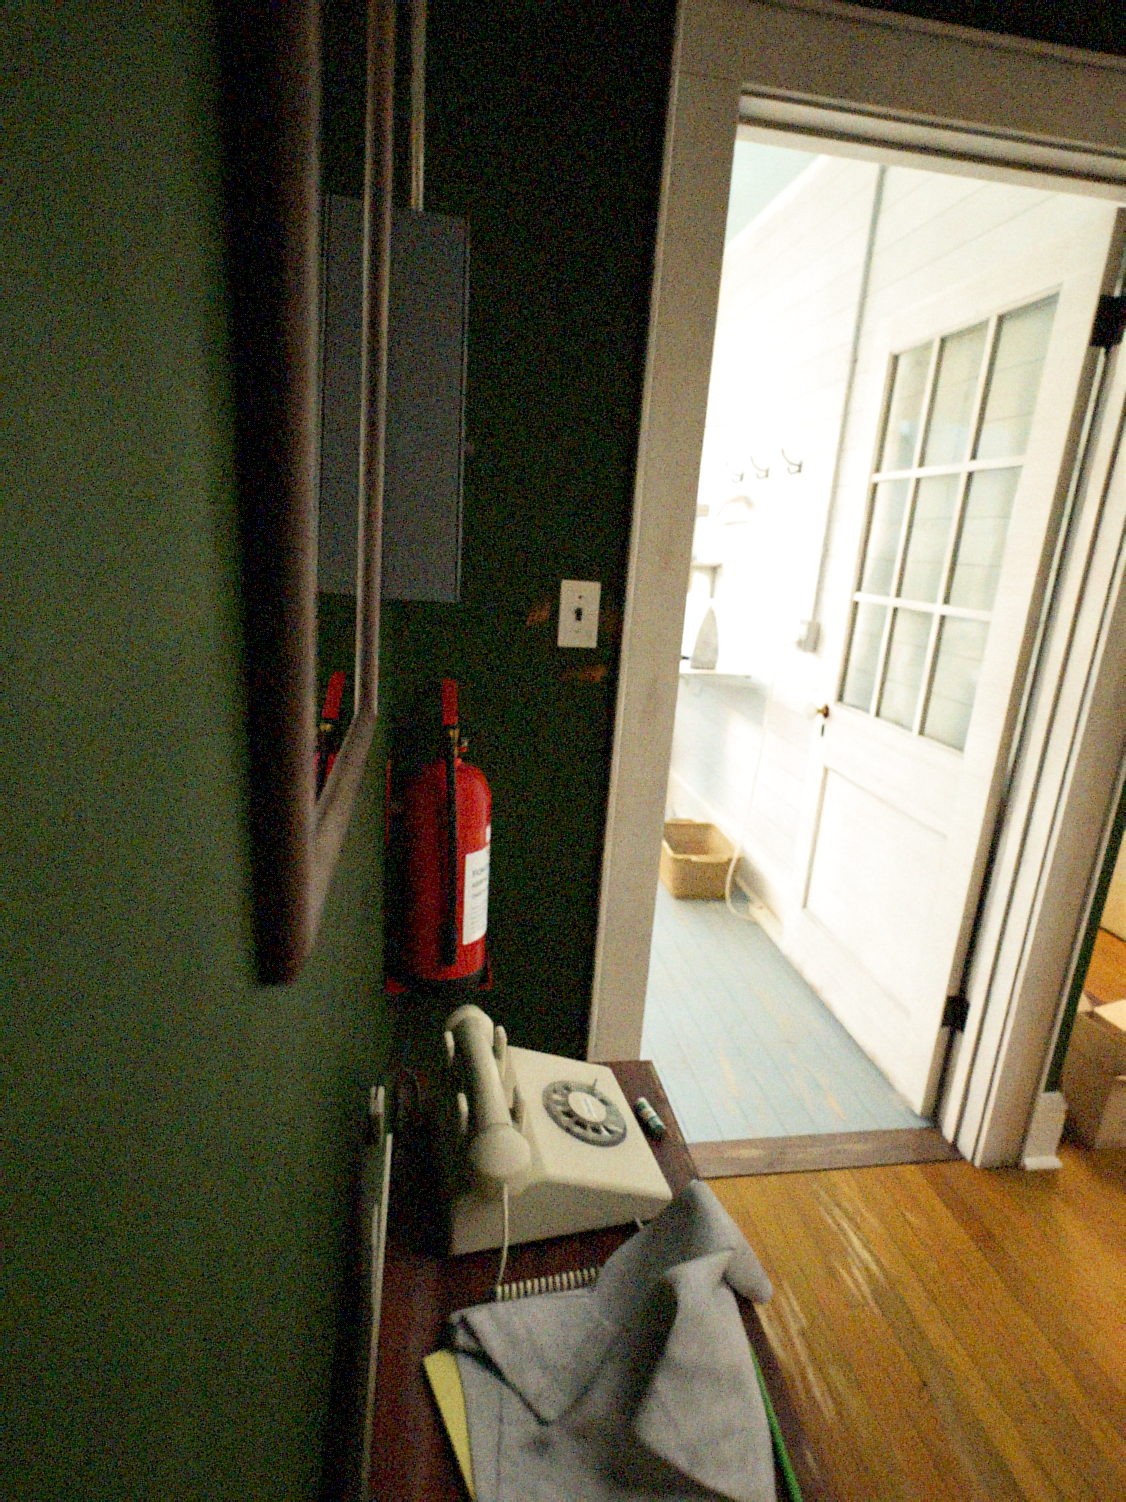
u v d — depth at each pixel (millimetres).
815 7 1172
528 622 1370
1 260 118
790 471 3034
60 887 140
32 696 129
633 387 1296
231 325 249
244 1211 295
